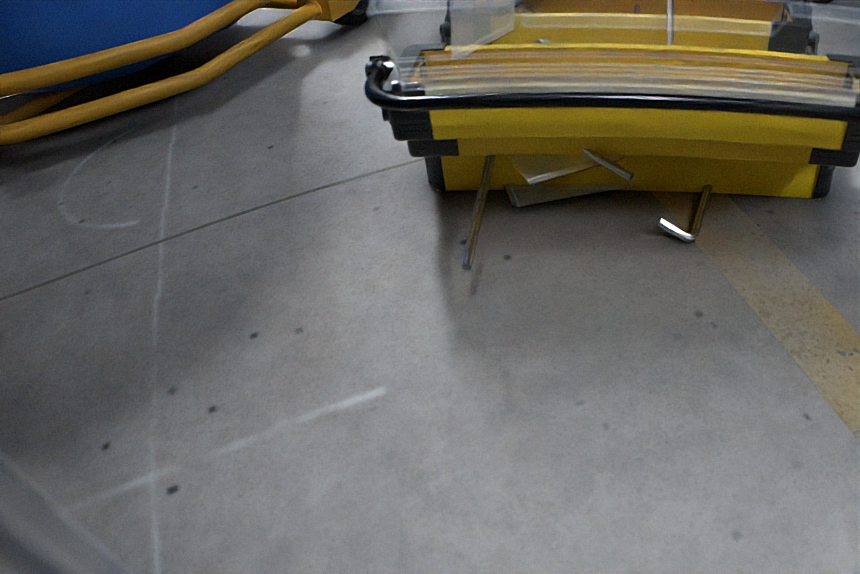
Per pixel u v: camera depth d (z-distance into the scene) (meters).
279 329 0.605
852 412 0.554
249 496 0.498
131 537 0.473
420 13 1.083
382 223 0.699
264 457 0.520
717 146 0.618
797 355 0.591
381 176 0.755
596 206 0.716
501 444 0.530
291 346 0.591
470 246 0.589
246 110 0.876
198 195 0.746
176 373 0.573
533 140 0.615
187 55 1.024
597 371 0.576
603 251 0.670
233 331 0.604
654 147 0.621
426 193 0.731
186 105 0.900
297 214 0.713
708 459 0.525
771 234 0.694
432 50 0.557
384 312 0.617
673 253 0.670
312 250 0.674
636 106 0.488
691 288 0.640
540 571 0.468
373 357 0.583
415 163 0.770
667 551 0.478
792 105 0.484
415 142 0.610
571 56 0.574
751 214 0.714
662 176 0.719
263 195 0.739
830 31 1.062
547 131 0.544
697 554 0.477
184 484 0.503
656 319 0.614
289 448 0.525
